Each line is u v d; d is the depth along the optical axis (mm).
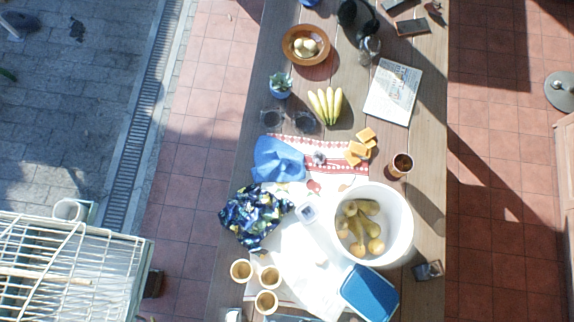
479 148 2434
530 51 2666
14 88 2463
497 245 2251
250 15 2685
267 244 1470
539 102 2547
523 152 2435
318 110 1600
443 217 1524
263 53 1726
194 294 2119
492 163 2406
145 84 2496
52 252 814
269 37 1752
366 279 1380
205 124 2426
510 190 2356
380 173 1572
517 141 2456
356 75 1706
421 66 1730
